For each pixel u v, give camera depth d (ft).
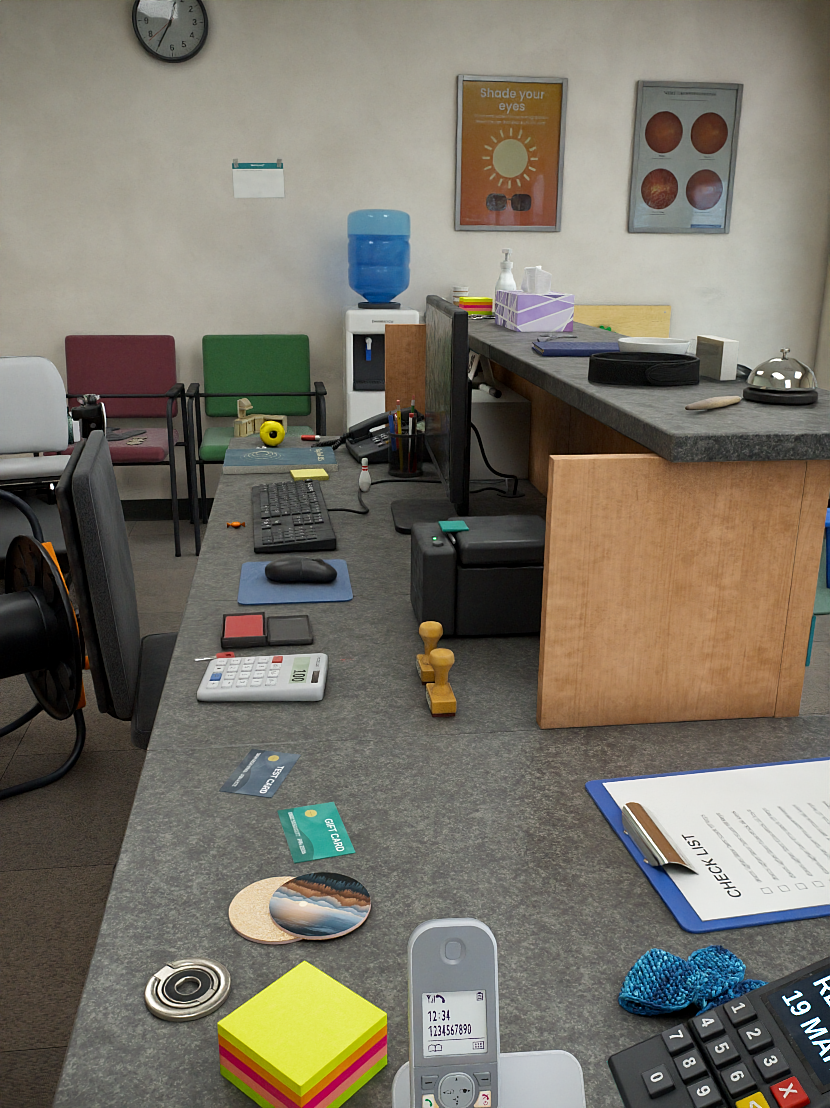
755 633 3.548
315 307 14.600
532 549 4.257
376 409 13.914
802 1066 1.657
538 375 4.861
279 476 7.355
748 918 2.544
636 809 2.946
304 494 6.503
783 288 15.411
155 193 13.861
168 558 13.393
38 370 11.607
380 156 14.092
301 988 2.122
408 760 3.330
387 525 6.103
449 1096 1.656
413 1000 1.663
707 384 4.314
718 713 3.628
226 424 14.946
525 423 7.226
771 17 14.198
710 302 15.330
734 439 3.212
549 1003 2.267
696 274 15.172
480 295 14.853
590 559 3.380
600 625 3.460
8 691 9.401
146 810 3.023
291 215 14.177
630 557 3.397
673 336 15.417
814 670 10.031
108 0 13.084
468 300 8.419
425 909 2.585
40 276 13.993
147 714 5.675
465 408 5.221
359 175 14.132
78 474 5.108
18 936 6.089
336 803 3.070
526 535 4.336
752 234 15.098
